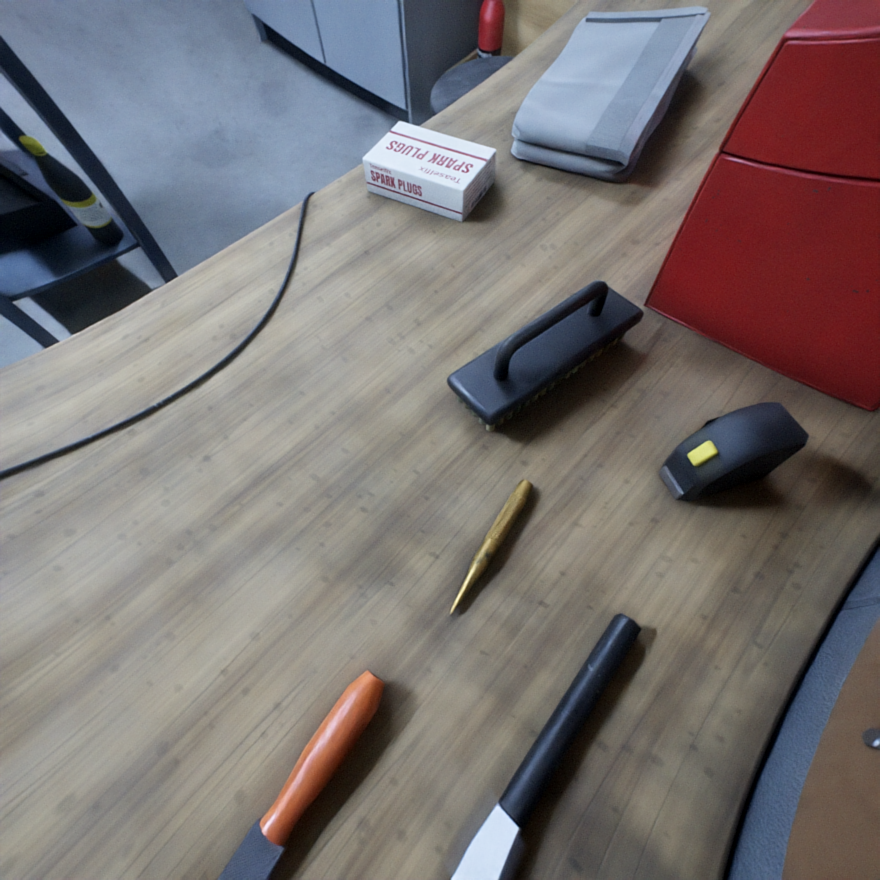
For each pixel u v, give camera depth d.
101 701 0.348
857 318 0.404
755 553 0.386
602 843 0.303
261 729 0.335
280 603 0.376
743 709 0.335
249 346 0.506
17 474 0.438
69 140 1.429
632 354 0.488
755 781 0.323
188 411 0.467
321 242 0.584
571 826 0.306
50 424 0.463
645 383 0.470
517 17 2.201
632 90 0.627
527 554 0.389
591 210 0.599
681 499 0.406
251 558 0.394
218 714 0.340
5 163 1.684
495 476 0.425
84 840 0.317
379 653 0.356
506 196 0.617
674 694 0.339
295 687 0.347
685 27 0.674
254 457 0.441
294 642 0.362
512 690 0.342
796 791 0.294
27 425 0.463
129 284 1.870
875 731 0.252
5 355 1.699
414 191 0.594
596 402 0.461
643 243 0.567
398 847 0.303
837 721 0.275
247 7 2.605
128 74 2.510
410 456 0.437
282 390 0.477
